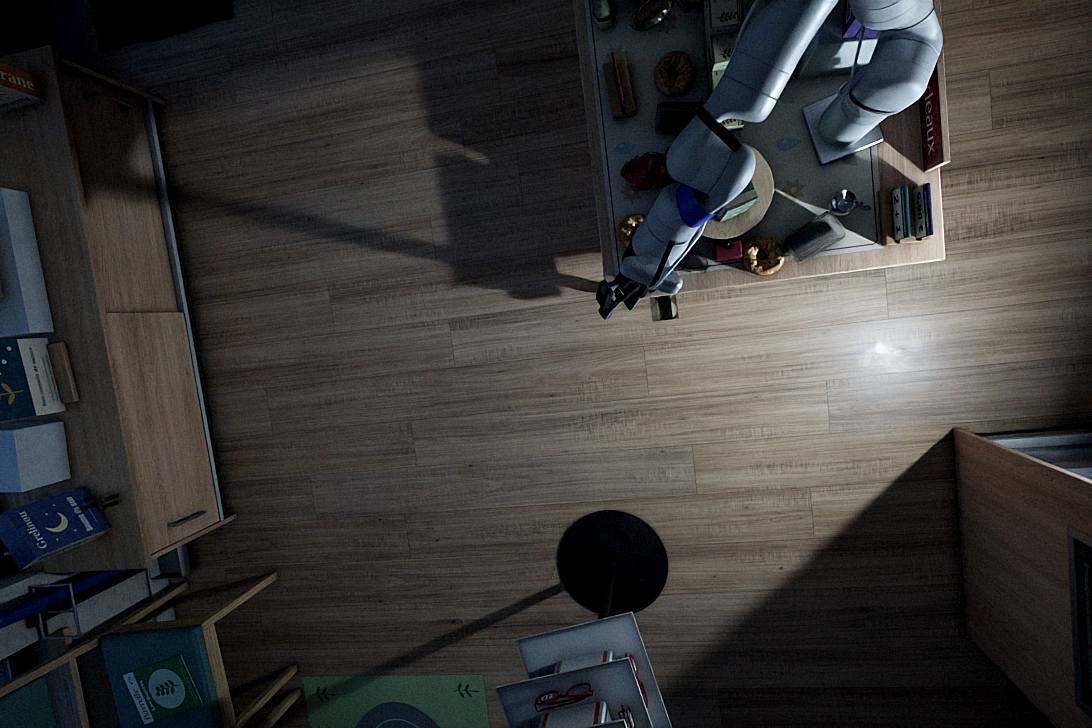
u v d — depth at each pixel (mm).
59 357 1947
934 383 1950
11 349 1846
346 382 2315
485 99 2107
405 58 2141
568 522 2218
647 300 2082
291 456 2390
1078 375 1875
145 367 2107
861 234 1228
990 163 1856
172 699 2041
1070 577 1434
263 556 2462
